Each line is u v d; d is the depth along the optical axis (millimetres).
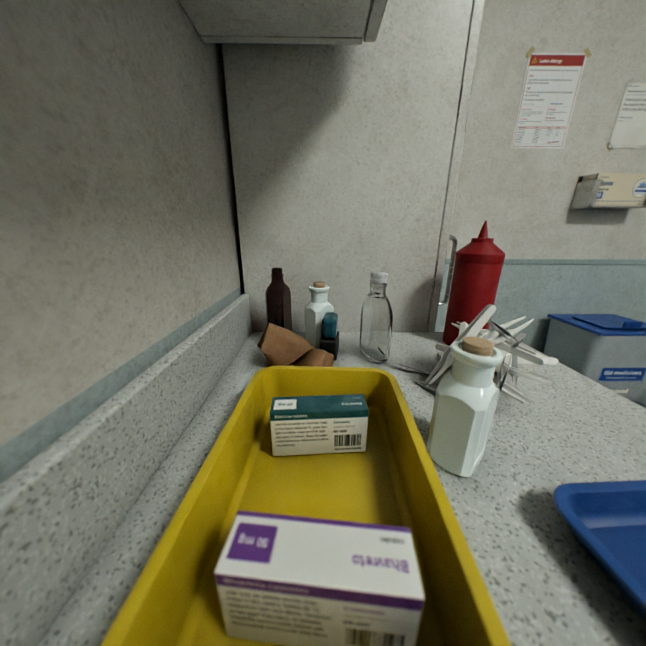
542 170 1030
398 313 594
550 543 187
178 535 144
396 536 138
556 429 296
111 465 188
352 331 607
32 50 161
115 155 227
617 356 1001
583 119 977
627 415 320
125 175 238
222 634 142
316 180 505
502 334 334
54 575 148
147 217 269
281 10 338
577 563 175
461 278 472
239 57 444
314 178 504
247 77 453
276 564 126
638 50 913
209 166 420
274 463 248
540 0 868
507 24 886
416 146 489
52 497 147
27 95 158
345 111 470
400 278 568
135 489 213
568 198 1063
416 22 432
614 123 982
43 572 142
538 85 940
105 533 183
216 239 449
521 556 179
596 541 166
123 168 236
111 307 222
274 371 319
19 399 154
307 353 399
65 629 145
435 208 524
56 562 149
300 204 518
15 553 129
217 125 453
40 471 142
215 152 445
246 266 556
